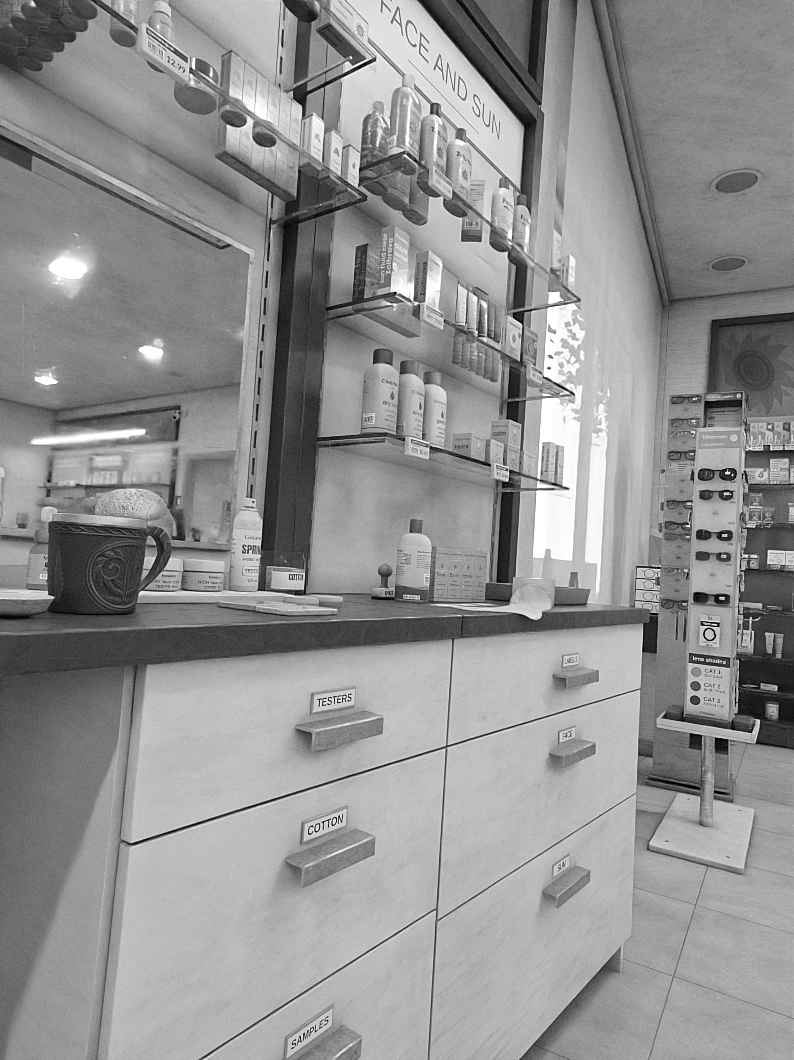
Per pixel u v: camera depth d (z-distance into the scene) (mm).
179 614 787
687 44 2718
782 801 3285
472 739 1155
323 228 1377
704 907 2159
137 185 1104
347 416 1501
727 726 2672
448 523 1822
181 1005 715
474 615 1119
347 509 1508
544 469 1861
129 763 675
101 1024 665
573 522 2637
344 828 904
